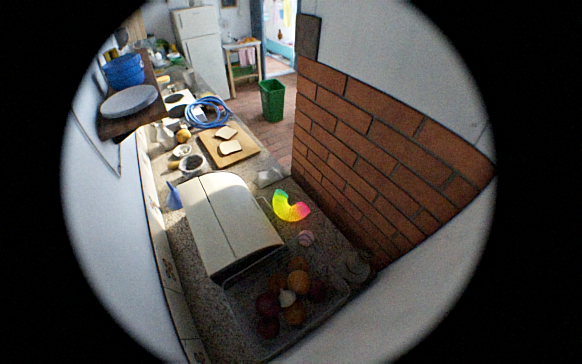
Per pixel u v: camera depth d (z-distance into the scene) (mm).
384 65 399
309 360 245
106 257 320
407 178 470
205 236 560
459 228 272
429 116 364
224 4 2665
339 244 728
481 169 306
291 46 4060
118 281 319
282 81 3870
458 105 304
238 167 1000
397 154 469
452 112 320
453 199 380
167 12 2341
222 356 493
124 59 669
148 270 469
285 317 532
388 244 626
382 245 655
